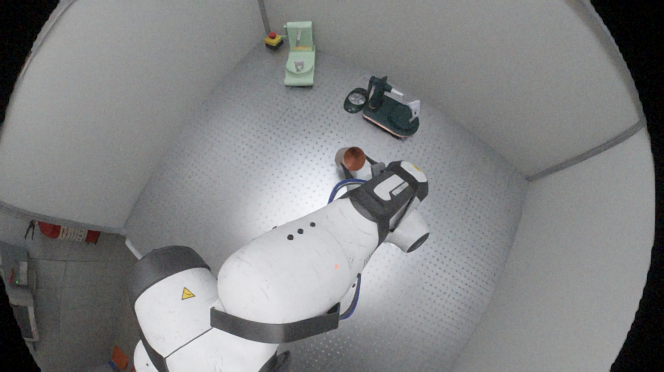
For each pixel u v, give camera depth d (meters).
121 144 0.634
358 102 0.902
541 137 0.622
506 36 0.422
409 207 0.401
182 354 0.141
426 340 0.727
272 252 0.181
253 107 0.920
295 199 0.839
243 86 0.946
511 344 0.500
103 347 1.265
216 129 0.903
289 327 0.158
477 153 0.874
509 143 0.780
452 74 0.697
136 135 0.685
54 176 0.384
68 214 0.489
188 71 0.748
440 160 0.866
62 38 0.183
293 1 0.740
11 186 0.177
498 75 0.564
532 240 0.674
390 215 0.277
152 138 0.773
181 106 0.830
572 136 0.491
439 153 0.873
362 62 0.919
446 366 0.698
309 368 0.713
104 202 0.659
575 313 0.319
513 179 0.850
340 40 0.855
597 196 0.388
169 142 0.879
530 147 0.705
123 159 0.675
